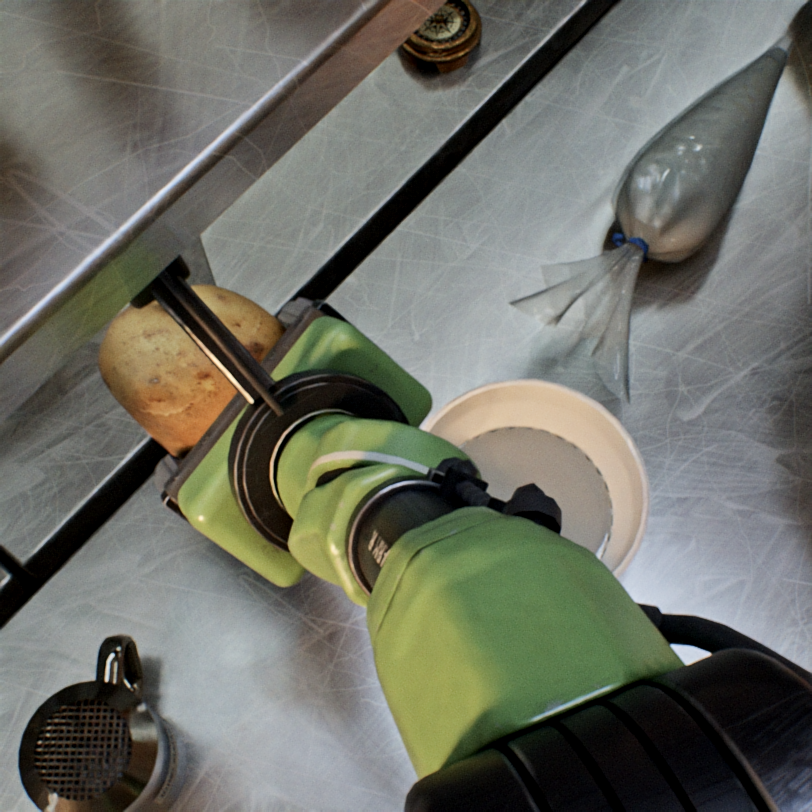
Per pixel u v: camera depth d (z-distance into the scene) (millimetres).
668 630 218
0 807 660
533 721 178
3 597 718
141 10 334
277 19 332
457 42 837
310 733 672
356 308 780
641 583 703
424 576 215
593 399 751
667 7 874
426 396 446
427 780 171
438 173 853
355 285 787
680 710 164
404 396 441
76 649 694
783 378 754
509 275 788
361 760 666
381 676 217
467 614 203
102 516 759
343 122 839
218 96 322
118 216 307
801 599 698
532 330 771
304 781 662
